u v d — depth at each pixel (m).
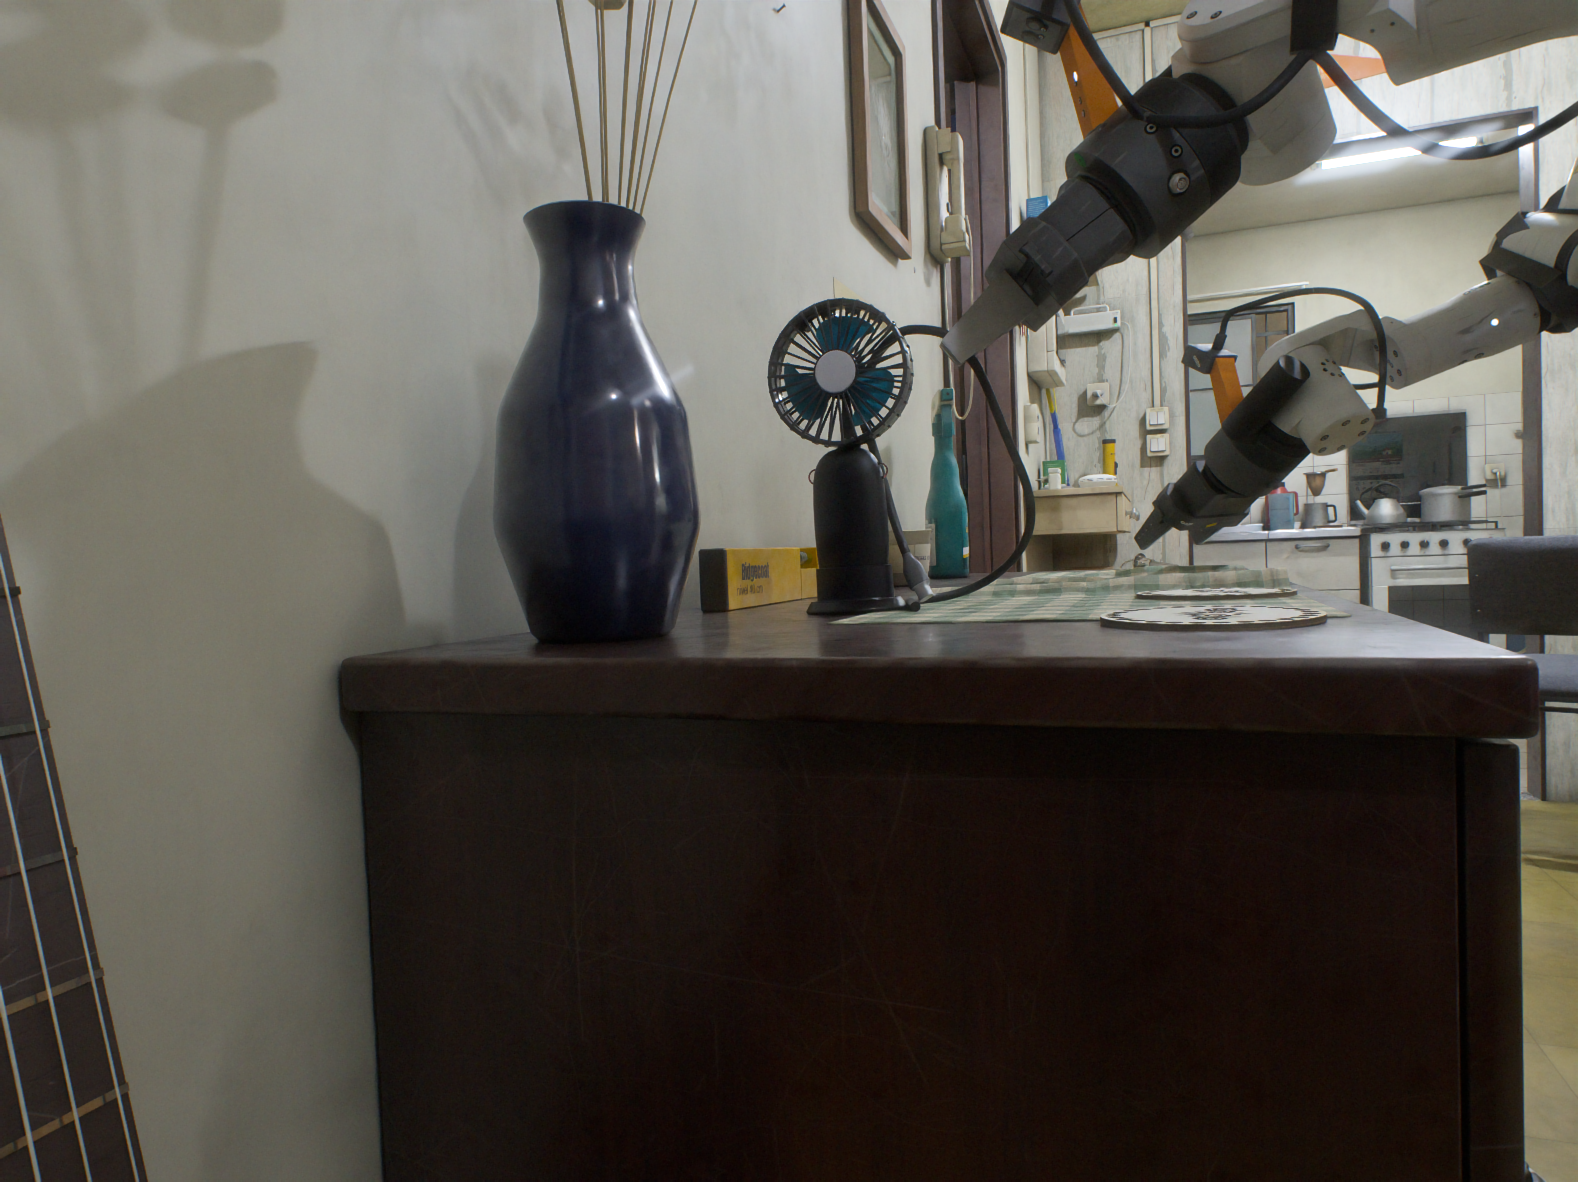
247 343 0.431
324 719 0.466
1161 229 0.621
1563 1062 1.552
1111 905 0.360
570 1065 0.447
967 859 0.378
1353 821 0.331
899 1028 0.391
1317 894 0.336
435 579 0.539
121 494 0.377
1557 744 3.023
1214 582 0.727
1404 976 0.328
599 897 0.437
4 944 0.216
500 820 0.454
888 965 0.391
